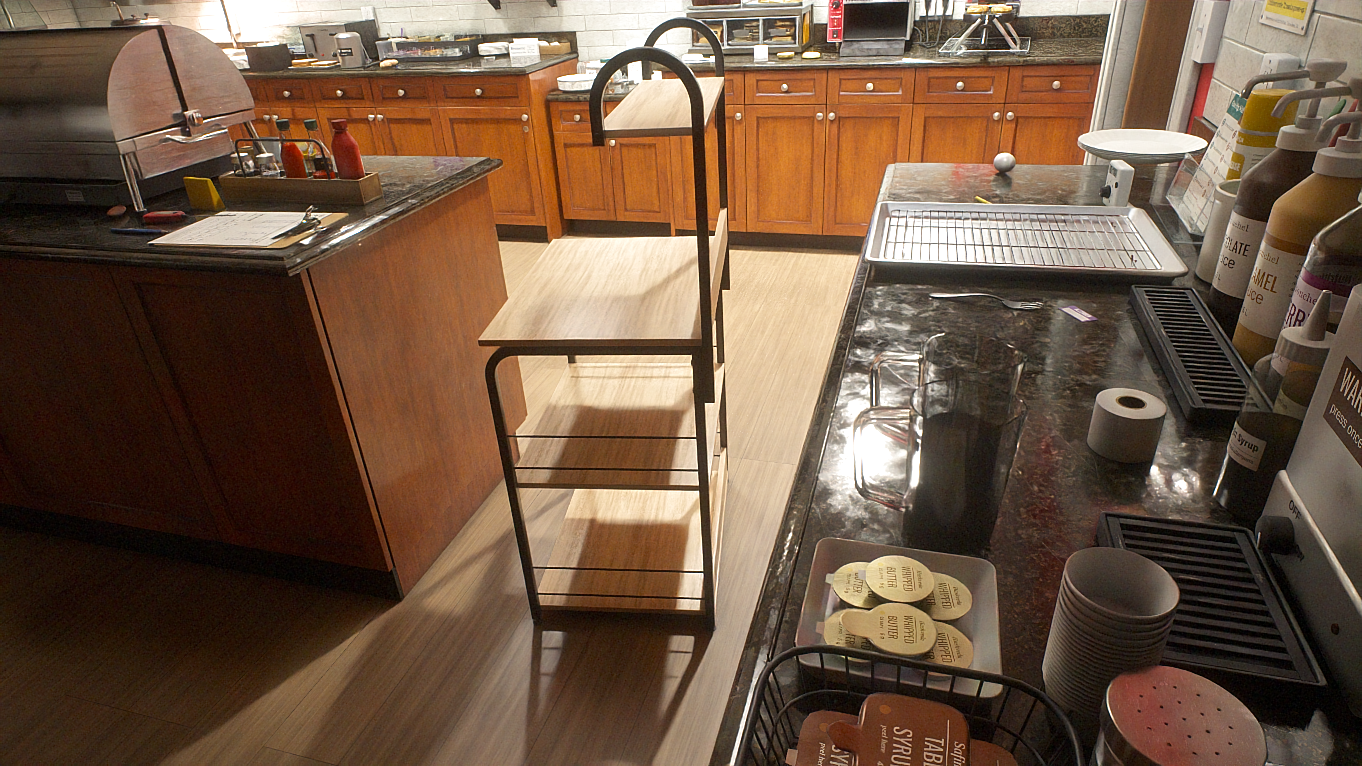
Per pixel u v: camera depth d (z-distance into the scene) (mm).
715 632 1841
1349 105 1088
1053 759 476
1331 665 543
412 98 4203
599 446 1827
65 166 1889
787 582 671
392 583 1958
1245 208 980
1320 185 849
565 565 2003
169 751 1636
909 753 461
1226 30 1593
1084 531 707
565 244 2015
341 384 1707
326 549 1953
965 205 1490
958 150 3605
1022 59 3337
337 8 4735
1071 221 1443
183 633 1928
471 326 2178
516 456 2499
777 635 620
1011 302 1142
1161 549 655
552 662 1789
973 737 532
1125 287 1174
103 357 1860
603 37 4379
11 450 2147
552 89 4217
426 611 1950
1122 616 458
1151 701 433
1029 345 1027
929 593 605
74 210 1903
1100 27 3708
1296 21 1269
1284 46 1314
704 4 3920
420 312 1950
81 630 1956
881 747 465
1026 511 735
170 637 1919
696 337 1494
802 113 3713
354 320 1724
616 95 4006
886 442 848
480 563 2095
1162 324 1027
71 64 1766
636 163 4168
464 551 2141
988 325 1085
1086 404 894
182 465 1956
